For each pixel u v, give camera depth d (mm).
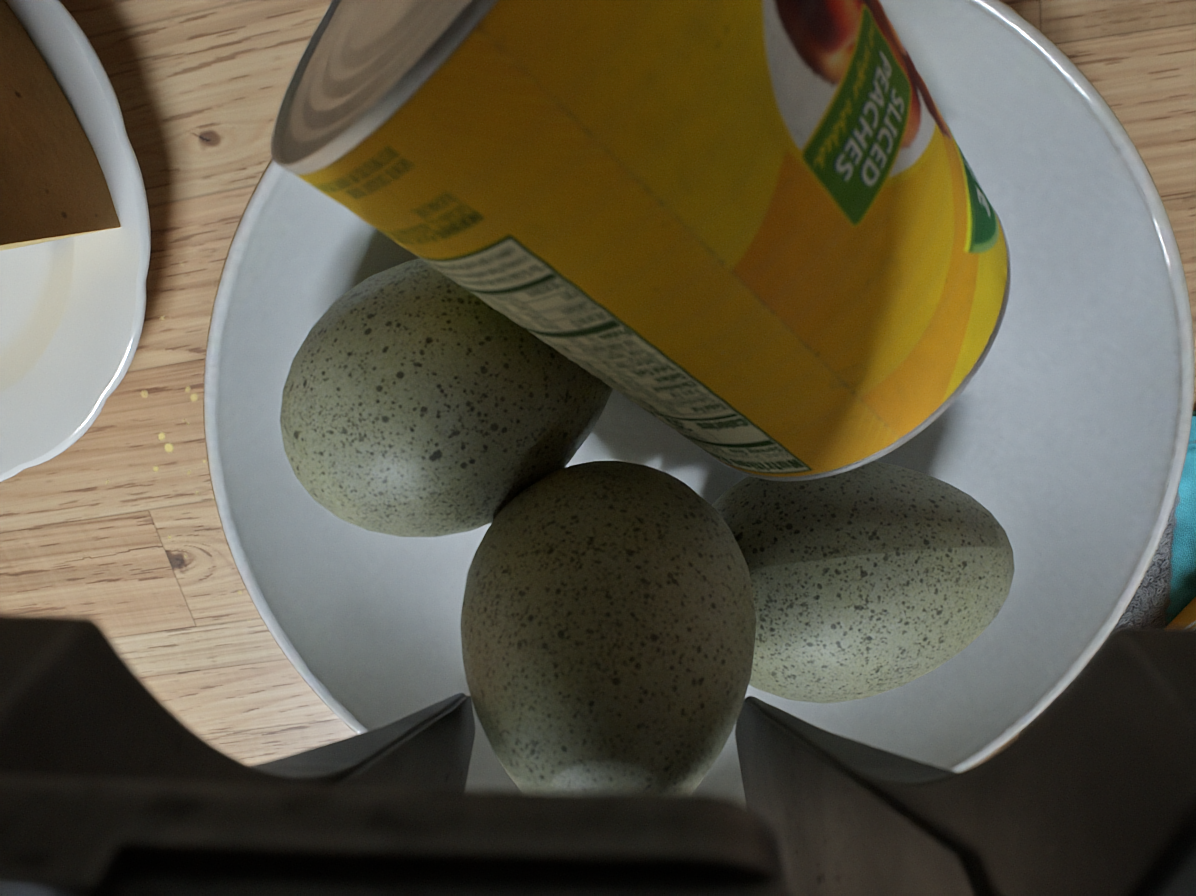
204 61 181
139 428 214
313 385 139
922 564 154
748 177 88
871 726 207
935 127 110
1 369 198
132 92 184
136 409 212
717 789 209
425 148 79
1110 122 139
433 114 75
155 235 195
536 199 85
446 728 126
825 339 110
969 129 157
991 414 192
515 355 142
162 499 221
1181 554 220
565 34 71
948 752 194
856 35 91
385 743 100
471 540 211
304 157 85
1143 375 163
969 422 195
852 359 114
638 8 72
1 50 156
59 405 195
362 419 136
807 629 157
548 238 90
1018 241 169
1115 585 175
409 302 140
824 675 161
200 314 202
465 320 140
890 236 104
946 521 159
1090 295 165
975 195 122
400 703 197
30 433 198
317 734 250
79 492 221
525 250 92
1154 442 165
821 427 126
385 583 201
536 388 145
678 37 76
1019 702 187
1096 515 179
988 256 124
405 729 110
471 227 89
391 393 135
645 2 72
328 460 139
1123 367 166
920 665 160
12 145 151
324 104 95
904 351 117
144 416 212
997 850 57
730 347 108
